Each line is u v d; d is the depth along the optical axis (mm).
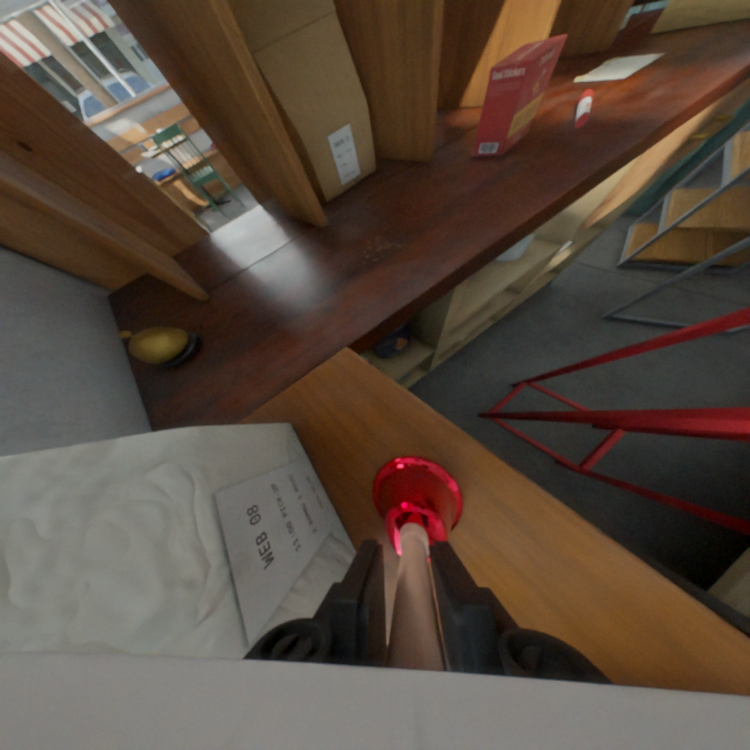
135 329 355
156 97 2501
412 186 363
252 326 288
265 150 283
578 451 825
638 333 973
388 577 117
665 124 292
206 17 178
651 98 320
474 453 134
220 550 69
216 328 305
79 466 64
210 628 55
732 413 190
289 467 127
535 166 308
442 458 137
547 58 266
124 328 365
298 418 175
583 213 500
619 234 1248
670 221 932
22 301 284
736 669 81
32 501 54
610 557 102
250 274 352
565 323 1074
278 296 306
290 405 183
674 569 641
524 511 116
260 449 119
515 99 284
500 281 573
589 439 834
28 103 282
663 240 1096
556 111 368
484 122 319
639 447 789
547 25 329
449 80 448
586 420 354
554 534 109
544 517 113
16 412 177
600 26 416
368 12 278
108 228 279
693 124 382
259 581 70
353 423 162
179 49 229
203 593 59
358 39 307
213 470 87
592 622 94
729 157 793
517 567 107
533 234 513
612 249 1212
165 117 2627
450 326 545
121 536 58
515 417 602
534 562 107
